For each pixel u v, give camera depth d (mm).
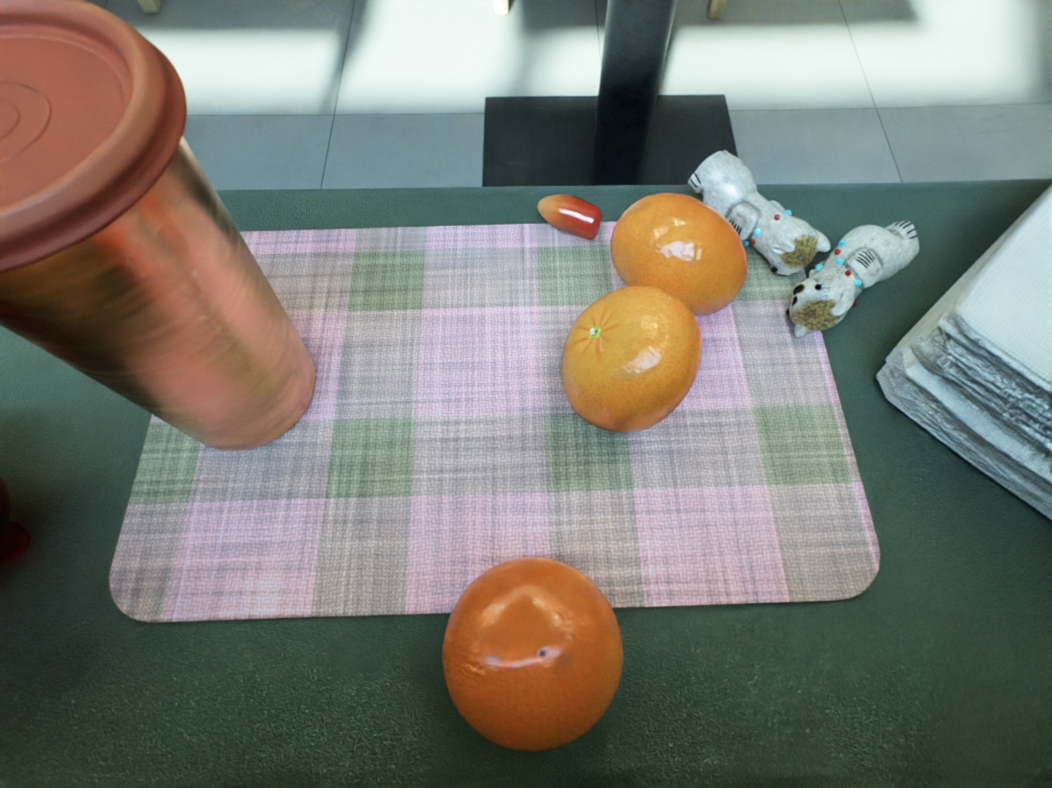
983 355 238
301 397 278
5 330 312
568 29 1100
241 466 278
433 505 269
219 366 218
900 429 285
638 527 264
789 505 268
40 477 278
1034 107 1004
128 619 252
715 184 314
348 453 280
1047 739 232
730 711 236
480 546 261
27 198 136
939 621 249
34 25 170
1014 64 1048
